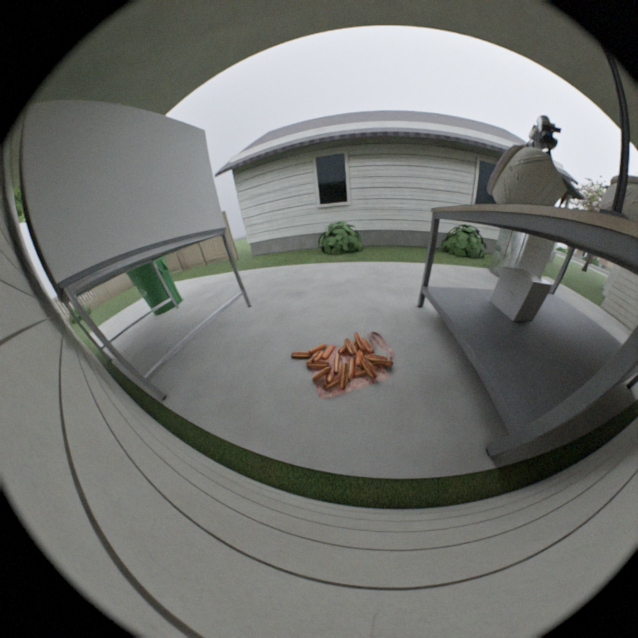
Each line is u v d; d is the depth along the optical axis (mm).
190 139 595
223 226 1158
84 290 642
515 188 410
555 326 641
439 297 1080
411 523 192
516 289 720
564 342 517
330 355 991
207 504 112
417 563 61
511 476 304
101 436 74
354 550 96
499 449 357
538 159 267
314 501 357
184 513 69
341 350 971
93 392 160
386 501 366
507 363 524
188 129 541
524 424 309
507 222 376
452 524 150
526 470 293
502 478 313
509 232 1674
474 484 337
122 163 281
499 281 866
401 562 67
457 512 218
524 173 340
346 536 135
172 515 55
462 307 943
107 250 361
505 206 359
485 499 278
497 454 358
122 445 102
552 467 241
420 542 106
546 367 443
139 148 324
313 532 135
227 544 57
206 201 924
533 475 263
